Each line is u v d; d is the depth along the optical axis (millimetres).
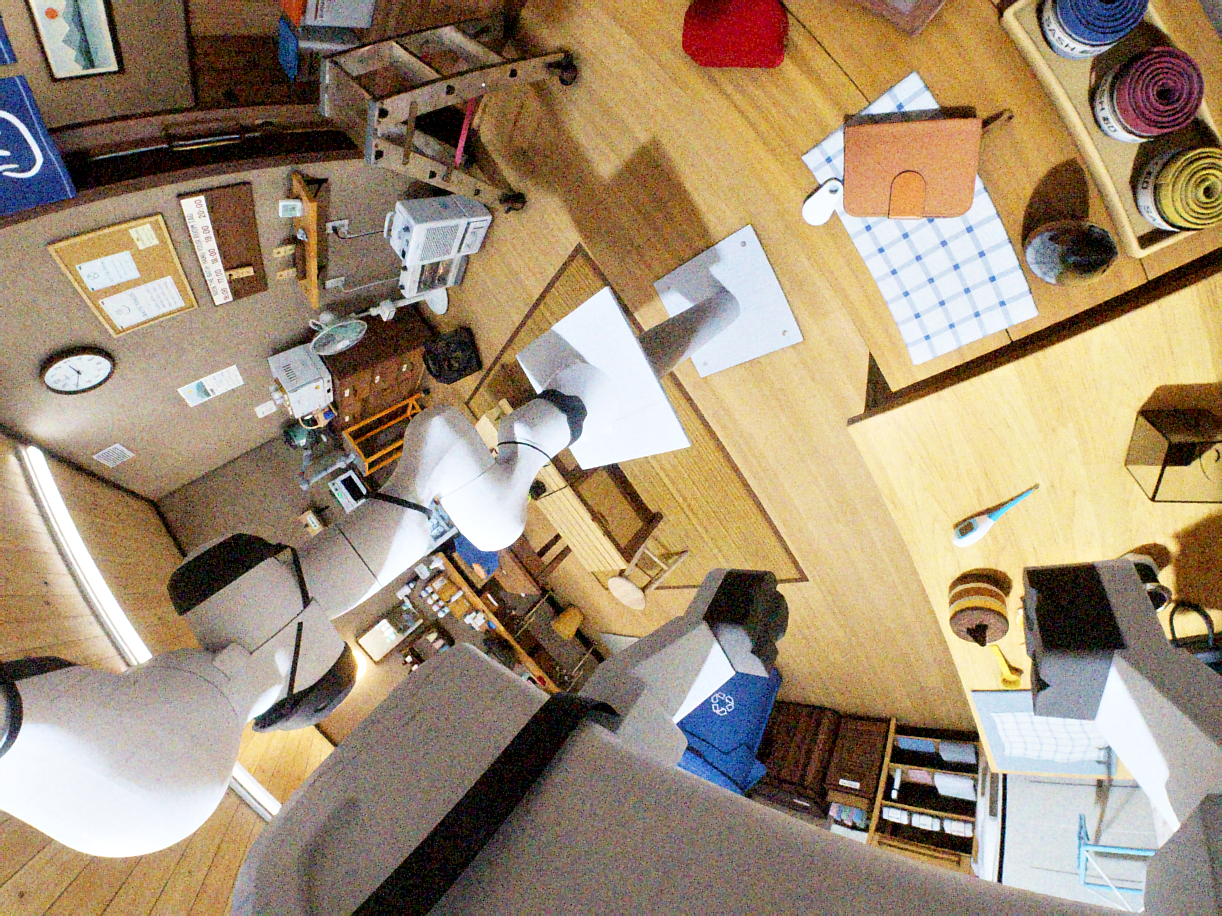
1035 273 233
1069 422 306
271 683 255
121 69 998
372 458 2766
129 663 994
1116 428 272
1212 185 106
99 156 662
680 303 1424
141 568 1537
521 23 1150
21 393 849
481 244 1938
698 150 1098
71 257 730
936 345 339
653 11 323
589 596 3378
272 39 1449
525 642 3648
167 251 1017
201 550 262
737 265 1218
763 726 1969
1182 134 121
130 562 1455
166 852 565
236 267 1328
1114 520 299
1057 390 304
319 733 2332
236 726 187
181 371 1546
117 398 1307
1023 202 231
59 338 872
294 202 1191
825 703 2096
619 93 1129
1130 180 163
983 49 190
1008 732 498
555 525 2107
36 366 849
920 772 1418
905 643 1509
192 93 1386
